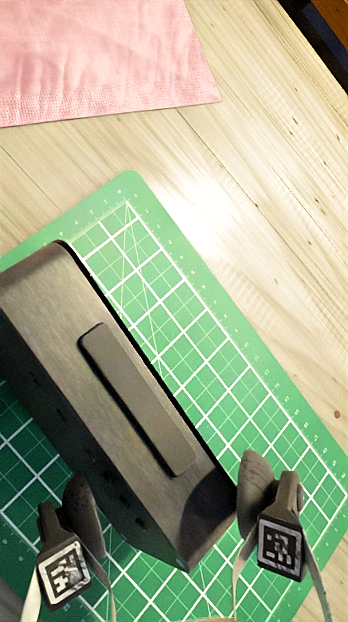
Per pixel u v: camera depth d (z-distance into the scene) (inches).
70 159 13.06
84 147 13.30
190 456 9.42
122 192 13.48
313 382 15.61
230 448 13.70
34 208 12.39
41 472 11.31
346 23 19.00
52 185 12.71
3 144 12.29
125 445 9.00
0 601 10.56
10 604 10.64
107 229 13.09
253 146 16.11
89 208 12.95
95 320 9.13
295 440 14.78
